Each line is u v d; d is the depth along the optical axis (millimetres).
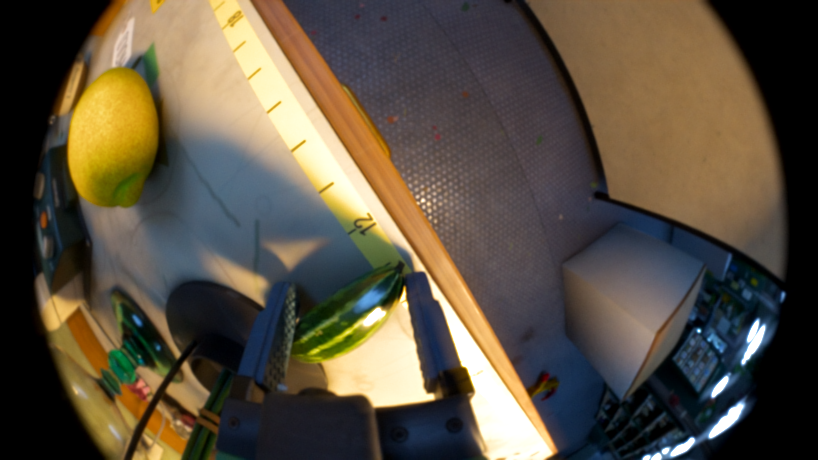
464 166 1003
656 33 217
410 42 792
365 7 703
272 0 67
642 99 478
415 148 955
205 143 89
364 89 847
